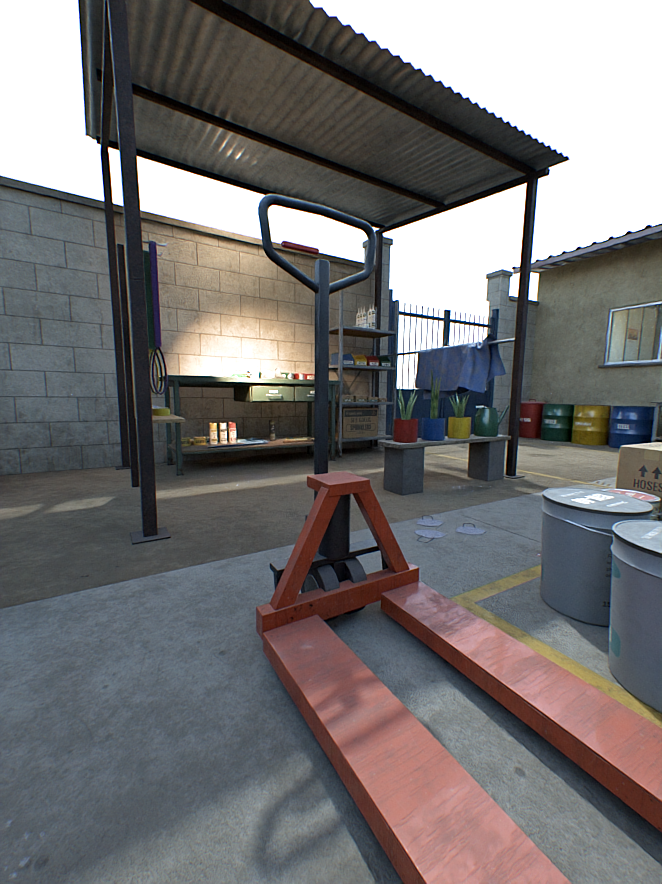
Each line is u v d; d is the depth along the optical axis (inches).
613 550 38.26
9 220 119.00
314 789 27.35
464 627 40.43
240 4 72.46
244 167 136.52
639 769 25.81
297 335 171.69
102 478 121.38
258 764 29.08
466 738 31.45
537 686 32.59
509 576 58.99
